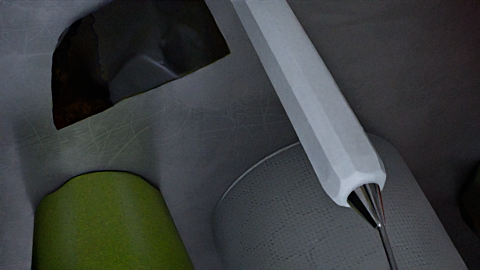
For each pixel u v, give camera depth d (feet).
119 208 0.789
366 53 0.836
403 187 0.903
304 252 0.821
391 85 0.903
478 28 0.869
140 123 0.802
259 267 0.861
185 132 0.841
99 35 0.628
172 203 0.949
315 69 0.376
